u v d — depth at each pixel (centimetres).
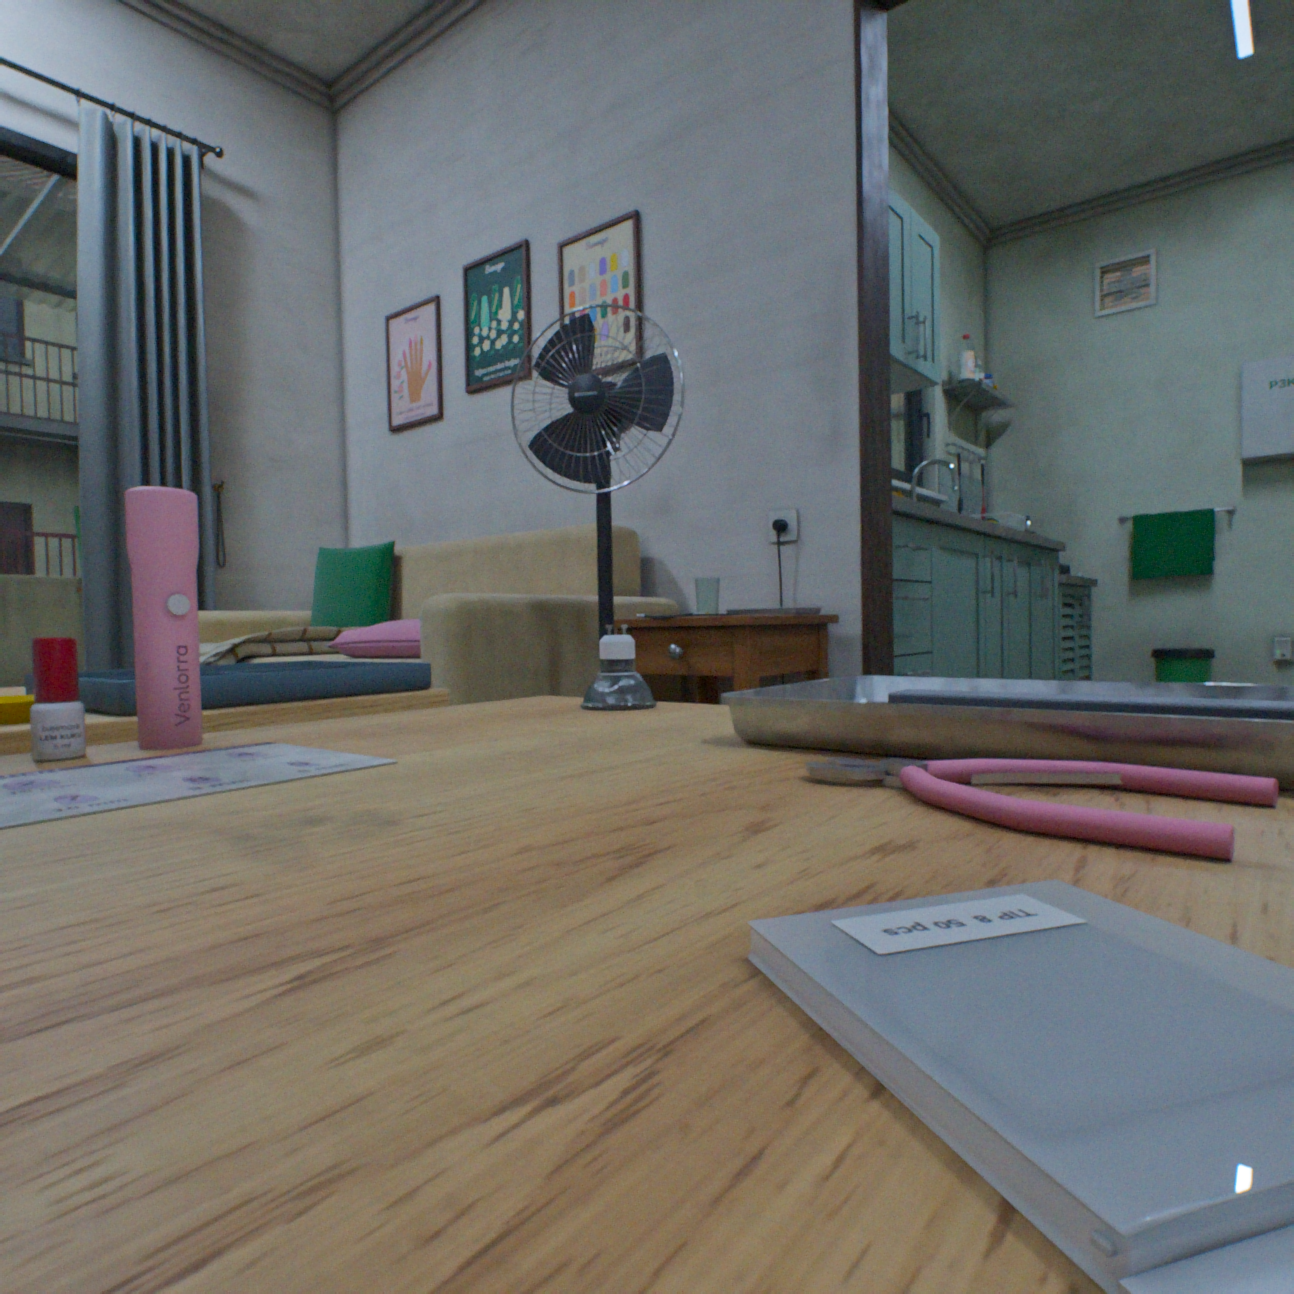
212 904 16.5
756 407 225.6
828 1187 7.9
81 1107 9.5
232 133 314.1
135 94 288.1
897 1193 7.8
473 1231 7.4
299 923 15.4
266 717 61.0
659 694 228.1
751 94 223.1
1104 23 314.0
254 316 320.7
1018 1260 7.0
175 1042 11.0
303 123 336.2
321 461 342.6
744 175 225.3
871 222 207.9
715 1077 9.9
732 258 228.6
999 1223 7.4
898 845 19.8
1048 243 465.5
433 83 306.3
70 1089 9.9
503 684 184.0
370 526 341.6
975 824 21.7
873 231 208.9
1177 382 429.8
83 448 271.2
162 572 38.6
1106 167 415.1
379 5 297.5
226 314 312.5
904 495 391.7
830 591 213.8
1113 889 16.3
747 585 229.3
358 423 344.4
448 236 304.0
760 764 31.5
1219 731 25.1
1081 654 432.5
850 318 207.8
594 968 13.1
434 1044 10.8
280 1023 11.5
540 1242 7.3
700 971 12.9
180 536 39.0
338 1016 11.6
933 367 328.9
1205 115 373.4
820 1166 8.2
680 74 237.3
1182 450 429.4
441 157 304.9
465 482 302.9
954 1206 7.6
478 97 291.2
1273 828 20.7
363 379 341.1
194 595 40.0
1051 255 464.7
